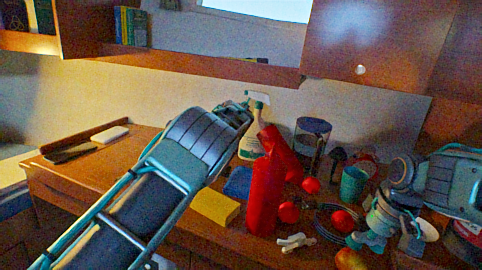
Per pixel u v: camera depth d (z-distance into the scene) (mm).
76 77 1128
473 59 607
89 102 1150
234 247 548
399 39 636
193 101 1114
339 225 642
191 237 581
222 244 553
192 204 670
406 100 1009
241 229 628
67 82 1134
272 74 873
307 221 683
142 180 295
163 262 715
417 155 390
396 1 615
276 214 602
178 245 628
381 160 1072
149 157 293
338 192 829
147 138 1032
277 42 1022
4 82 1138
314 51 719
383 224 438
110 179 753
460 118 750
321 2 675
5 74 1131
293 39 1014
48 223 908
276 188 560
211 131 327
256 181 568
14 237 811
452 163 311
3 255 806
